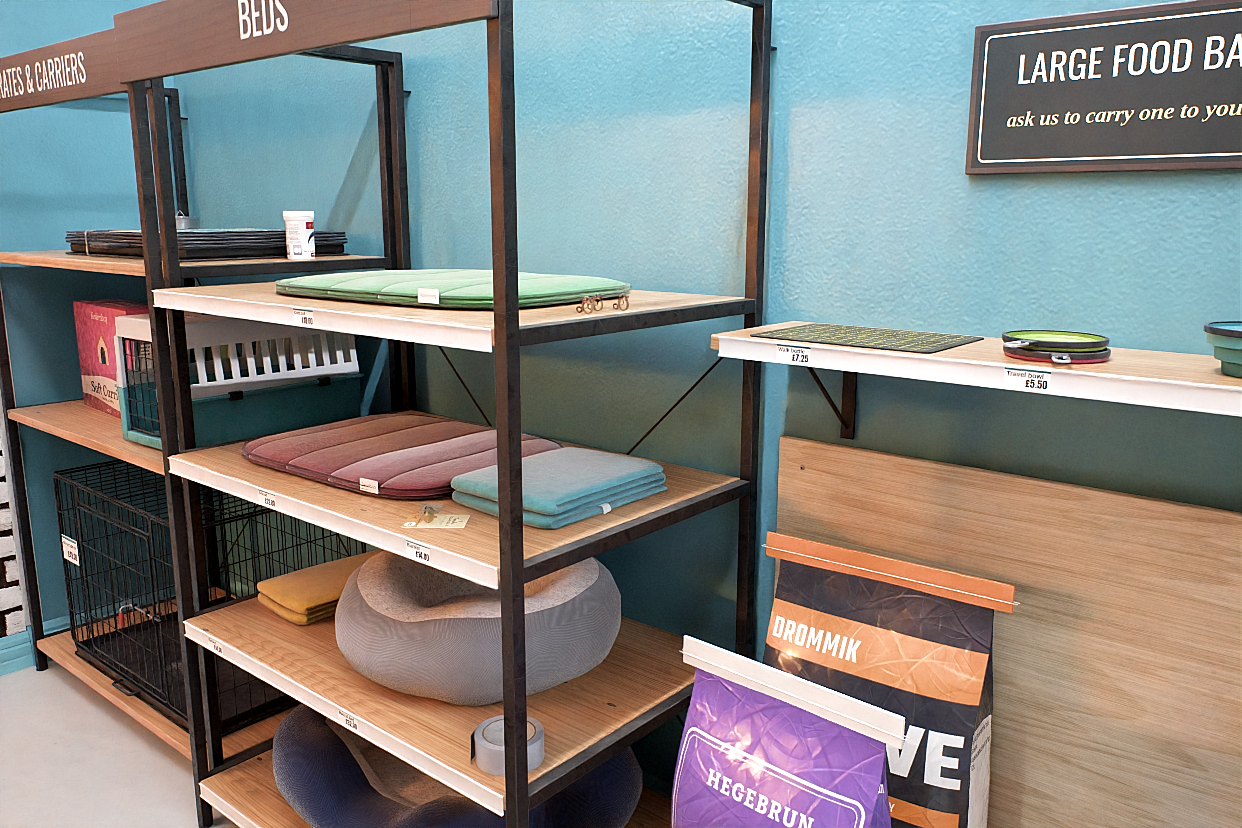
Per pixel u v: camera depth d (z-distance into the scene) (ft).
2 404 9.080
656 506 5.464
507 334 4.255
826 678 5.122
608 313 4.919
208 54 5.378
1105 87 4.505
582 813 5.908
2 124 8.936
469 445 6.376
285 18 4.862
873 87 5.269
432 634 5.446
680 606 6.720
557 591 5.821
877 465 5.464
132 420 7.754
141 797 7.530
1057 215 4.770
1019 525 5.001
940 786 4.794
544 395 7.262
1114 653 4.796
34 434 9.484
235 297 5.780
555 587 5.880
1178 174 4.413
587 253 6.773
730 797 4.472
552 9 6.638
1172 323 4.521
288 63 8.711
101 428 8.278
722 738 4.589
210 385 7.281
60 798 7.515
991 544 5.112
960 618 4.838
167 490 6.656
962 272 5.112
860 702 4.140
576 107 6.635
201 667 7.193
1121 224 4.594
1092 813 4.987
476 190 7.395
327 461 6.034
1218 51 4.204
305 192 8.847
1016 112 4.772
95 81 6.742
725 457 6.280
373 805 6.258
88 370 9.059
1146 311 4.583
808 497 5.785
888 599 5.053
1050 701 5.038
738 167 5.888
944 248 5.154
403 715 5.528
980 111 4.880
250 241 7.463
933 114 5.083
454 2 4.076
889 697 4.915
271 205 9.240
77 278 9.597
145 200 6.240
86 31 9.370
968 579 4.788
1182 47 4.286
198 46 5.433
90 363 8.992
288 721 6.812
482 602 5.652
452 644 5.392
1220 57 4.203
